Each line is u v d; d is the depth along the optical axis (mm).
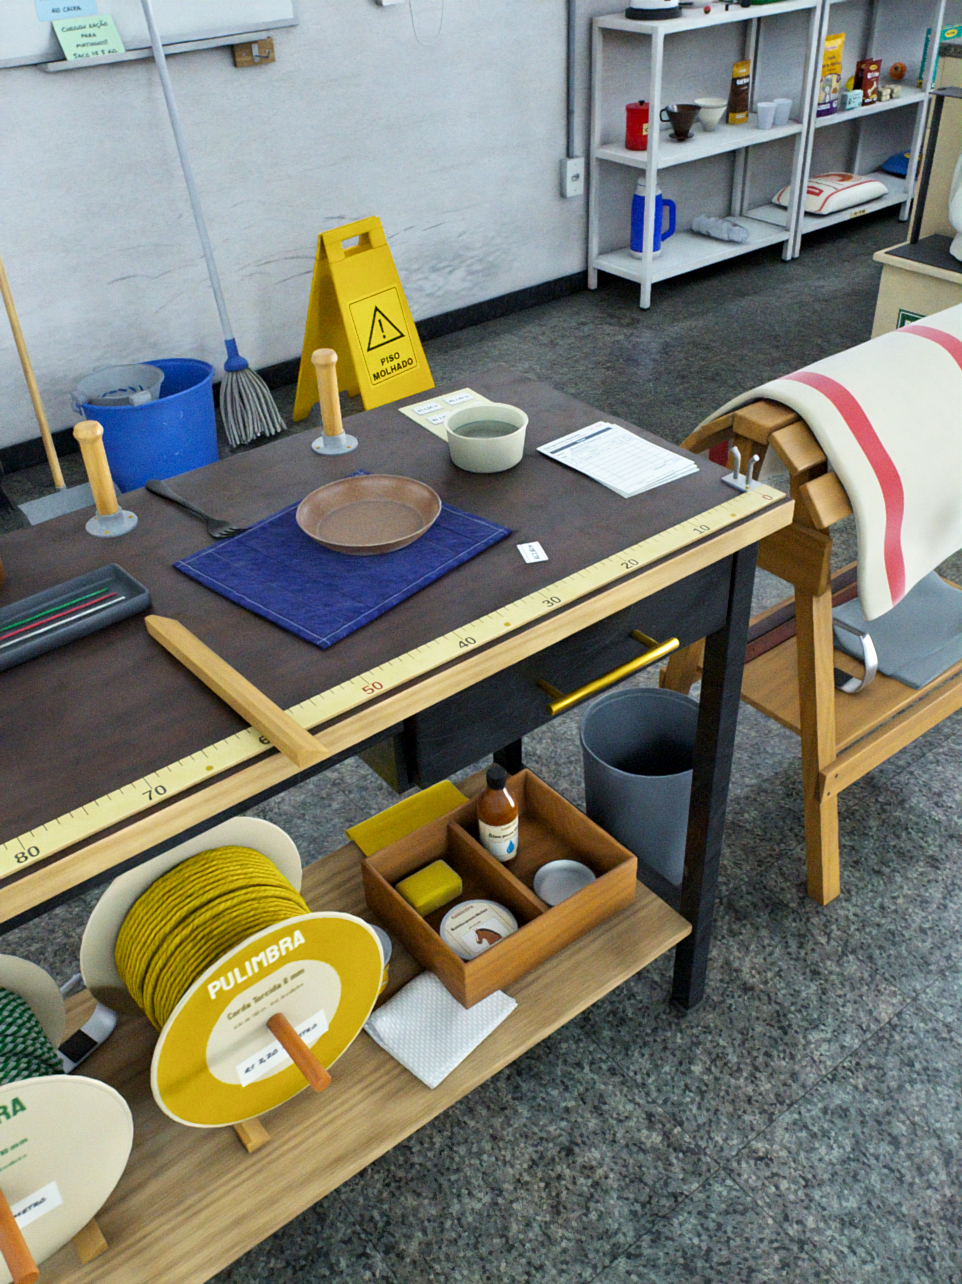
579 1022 1711
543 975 1539
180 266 3284
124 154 3052
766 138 4060
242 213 3328
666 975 1774
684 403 3445
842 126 4765
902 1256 1421
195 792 888
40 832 853
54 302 3112
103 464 1183
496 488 1265
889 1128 1557
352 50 3312
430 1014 1489
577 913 1550
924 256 2915
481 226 3868
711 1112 1586
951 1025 1683
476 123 3676
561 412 1417
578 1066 1652
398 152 3551
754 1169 1518
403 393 3266
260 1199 1304
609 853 1626
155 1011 1323
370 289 3142
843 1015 1704
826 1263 1418
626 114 3891
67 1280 1240
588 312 4090
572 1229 1463
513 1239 1456
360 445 1364
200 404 3063
